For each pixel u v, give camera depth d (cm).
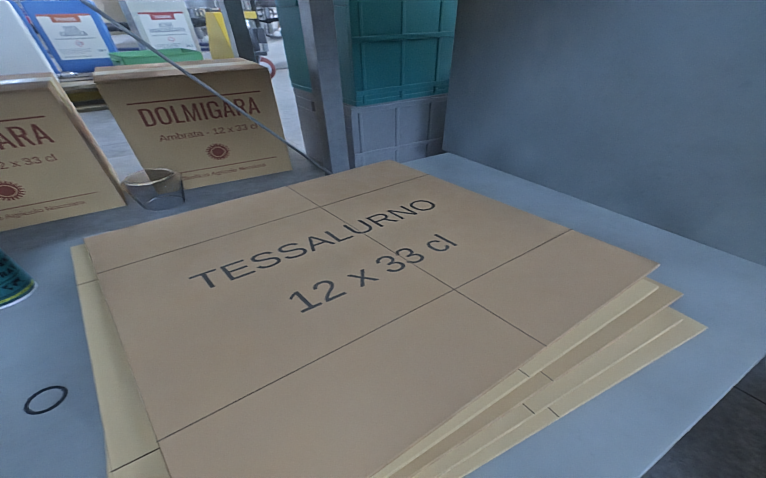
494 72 61.6
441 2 70.3
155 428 24.7
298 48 82.1
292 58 86.5
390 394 26.6
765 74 37.0
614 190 54.5
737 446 41.9
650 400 29.7
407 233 45.1
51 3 183.6
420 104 83.2
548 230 45.2
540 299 34.8
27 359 34.0
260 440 23.9
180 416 25.4
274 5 522.7
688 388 30.5
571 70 51.6
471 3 59.2
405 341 30.7
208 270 39.3
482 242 43.1
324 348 30.2
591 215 55.3
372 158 86.3
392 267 39.3
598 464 25.7
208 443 23.8
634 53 44.9
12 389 31.4
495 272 38.3
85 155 59.8
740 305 38.7
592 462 25.8
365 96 74.1
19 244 57.2
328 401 26.2
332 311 33.8
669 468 40.0
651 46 43.2
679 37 40.9
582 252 41.2
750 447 41.8
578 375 30.1
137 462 23.5
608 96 49.4
